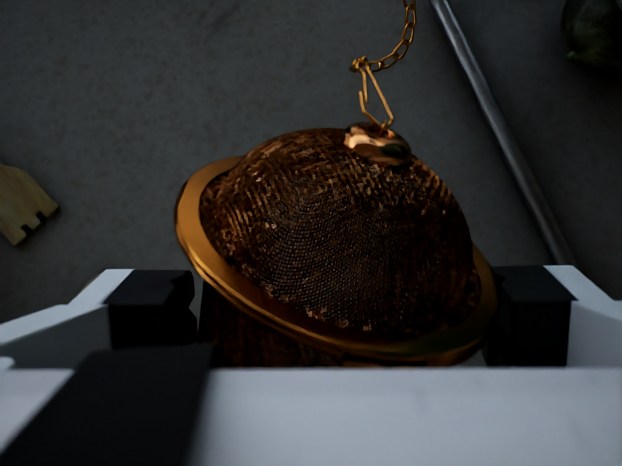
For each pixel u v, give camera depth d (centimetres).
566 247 25.9
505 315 8.5
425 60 29.6
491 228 27.3
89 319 7.9
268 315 6.4
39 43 31.5
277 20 30.8
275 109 29.6
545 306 8.1
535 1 30.0
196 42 30.8
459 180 28.0
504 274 9.1
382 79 29.5
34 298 28.1
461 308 7.9
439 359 6.8
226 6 31.2
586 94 28.6
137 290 8.7
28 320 7.6
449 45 29.1
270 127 29.3
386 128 8.0
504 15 29.9
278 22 30.8
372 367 6.5
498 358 8.8
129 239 28.5
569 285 8.5
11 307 28.1
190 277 9.7
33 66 31.2
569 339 8.1
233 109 29.7
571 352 8.1
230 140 29.3
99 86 30.6
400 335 6.8
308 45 30.3
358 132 7.8
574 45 26.3
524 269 9.2
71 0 32.0
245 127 29.4
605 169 27.6
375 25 30.3
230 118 29.6
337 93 29.5
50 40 31.5
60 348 7.5
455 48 28.7
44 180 29.5
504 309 8.5
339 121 29.2
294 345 7.3
